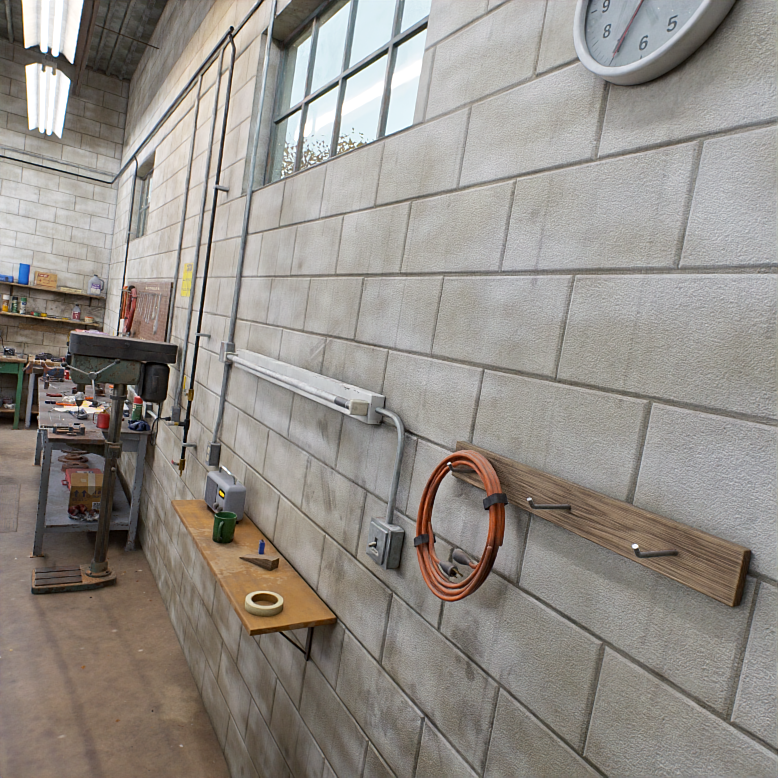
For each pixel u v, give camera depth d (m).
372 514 1.588
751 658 0.758
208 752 2.448
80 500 4.266
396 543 1.437
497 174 1.267
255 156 2.735
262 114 2.925
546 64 1.167
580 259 1.052
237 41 3.230
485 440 1.227
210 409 3.065
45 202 7.489
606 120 1.029
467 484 1.265
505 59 1.278
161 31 5.729
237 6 3.296
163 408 4.101
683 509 0.851
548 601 1.049
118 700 2.675
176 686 2.836
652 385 0.911
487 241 1.277
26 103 7.223
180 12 4.891
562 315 1.079
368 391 1.632
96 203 7.788
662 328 0.905
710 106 0.869
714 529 0.811
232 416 2.728
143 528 4.346
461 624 1.242
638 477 0.920
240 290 2.793
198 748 2.461
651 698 0.868
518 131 1.221
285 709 1.958
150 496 4.226
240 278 2.798
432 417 1.393
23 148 7.279
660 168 0.930
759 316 0.786
